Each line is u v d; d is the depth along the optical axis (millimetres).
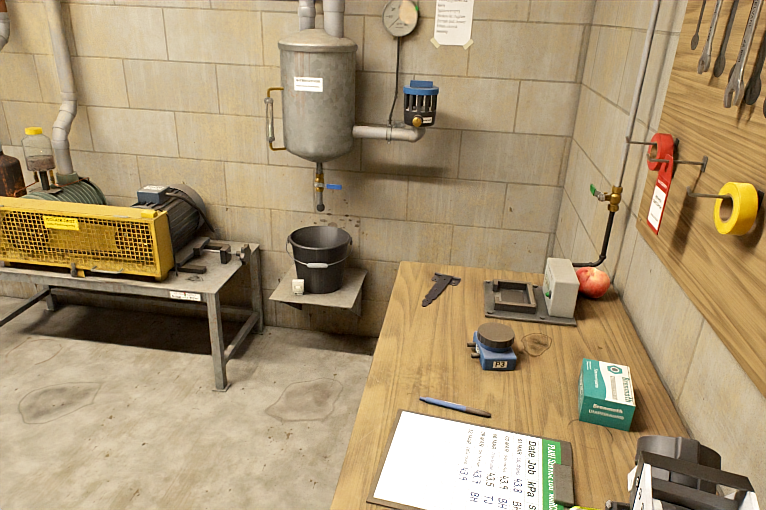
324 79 2118
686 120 1153
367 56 2395
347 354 2804
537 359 1244
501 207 2573
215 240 2811
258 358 2746
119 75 2590
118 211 2291
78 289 3057
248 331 2766
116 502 1933
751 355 832
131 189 2818
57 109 2703
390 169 2579
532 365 1222
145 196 2419
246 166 2677
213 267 2525
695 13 1158
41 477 2022
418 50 2355
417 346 1274
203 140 2657
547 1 2212
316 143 2212
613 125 1765
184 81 2556
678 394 1108
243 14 2401
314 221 2740
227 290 2974
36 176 2479
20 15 2546
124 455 2133
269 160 2648
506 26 2269
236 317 3035
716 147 1007
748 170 889
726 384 927
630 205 1520
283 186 2690
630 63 1642
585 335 1344
